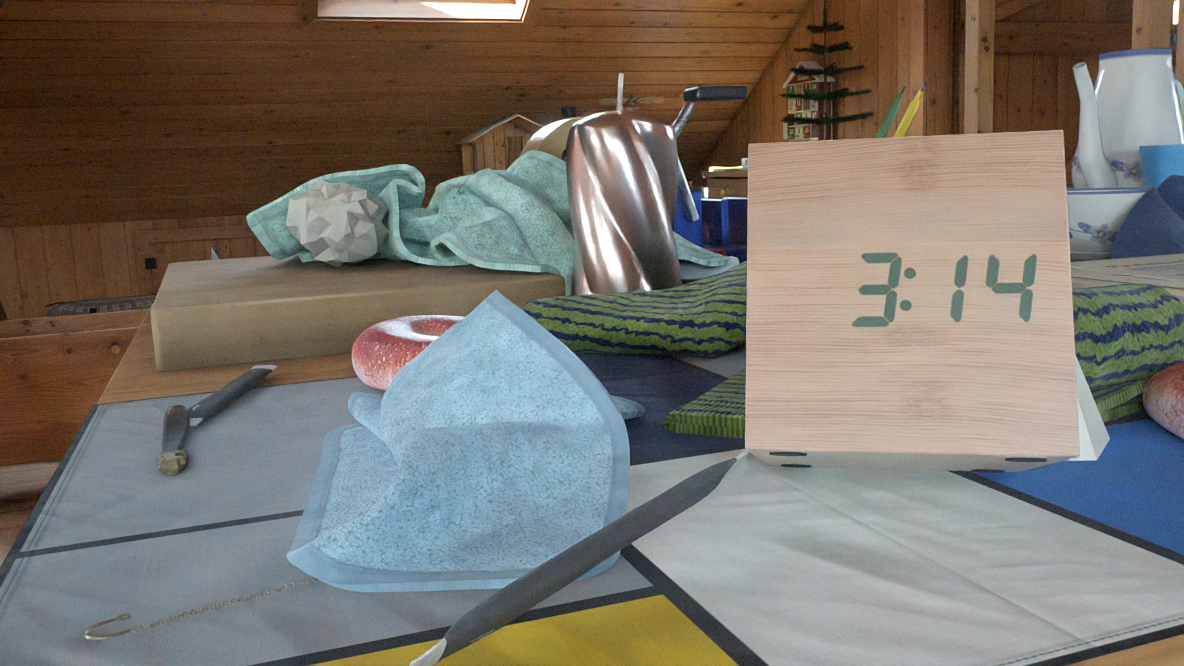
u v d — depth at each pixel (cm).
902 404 24.9
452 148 457.1
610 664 20.6
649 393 44.8
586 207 60.6
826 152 26.5
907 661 20.2
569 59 416.2
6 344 254.7
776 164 26.8
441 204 76.9
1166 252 75.3
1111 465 32.1
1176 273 56.9
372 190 76.4
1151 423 36.7
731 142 491.5
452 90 417.7
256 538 28.7
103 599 24.9
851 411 25.1
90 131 390.2
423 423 33.7
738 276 54.6
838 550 26.1
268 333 56.8
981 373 24.6
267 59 375.2
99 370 264.2
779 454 26.1
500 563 25.5
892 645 20.9
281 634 22.6
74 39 344.7
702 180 524.7
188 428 40.4
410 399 35.1
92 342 261.7
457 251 66.8
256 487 33.4
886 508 29.0
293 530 29.2
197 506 31.7
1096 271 59.5
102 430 42.1
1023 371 24.4
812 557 25.7
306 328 57.5
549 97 437.7
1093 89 104.1
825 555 25.8
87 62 355.7
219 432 40.9
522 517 27.9
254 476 34.7
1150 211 78.3
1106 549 25.4
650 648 21.2
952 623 21.8
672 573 25.1
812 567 25.1
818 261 26.0
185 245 460.8
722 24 417.6
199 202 451.3
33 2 325.6
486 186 74.5
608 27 402.8
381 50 384.9
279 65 379.7
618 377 48.4
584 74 428.0
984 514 28.2
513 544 26.7
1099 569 24.3
